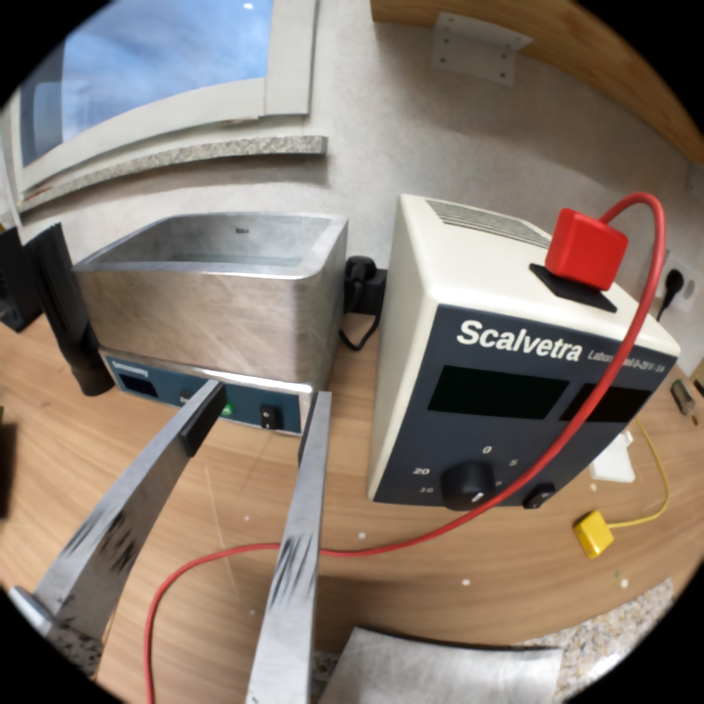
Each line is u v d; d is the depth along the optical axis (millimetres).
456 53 190
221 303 137
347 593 121
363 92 243
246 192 334
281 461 188
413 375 94
